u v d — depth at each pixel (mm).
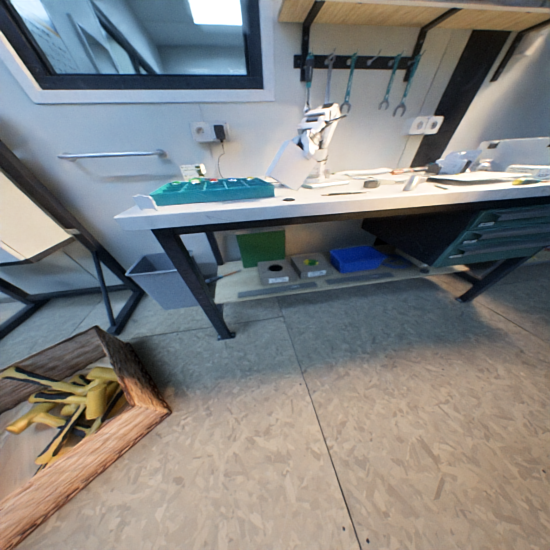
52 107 662
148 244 1135
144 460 592
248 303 1199
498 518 477
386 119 856
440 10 583
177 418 684
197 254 1254
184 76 679
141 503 519
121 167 825
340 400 715
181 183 581
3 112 651
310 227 1242
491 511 486
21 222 717
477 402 693
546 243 716
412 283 1313
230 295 983
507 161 661
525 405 679
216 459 588
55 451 574
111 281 1305
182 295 1085
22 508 434
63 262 1131
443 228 707
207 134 751
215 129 718
